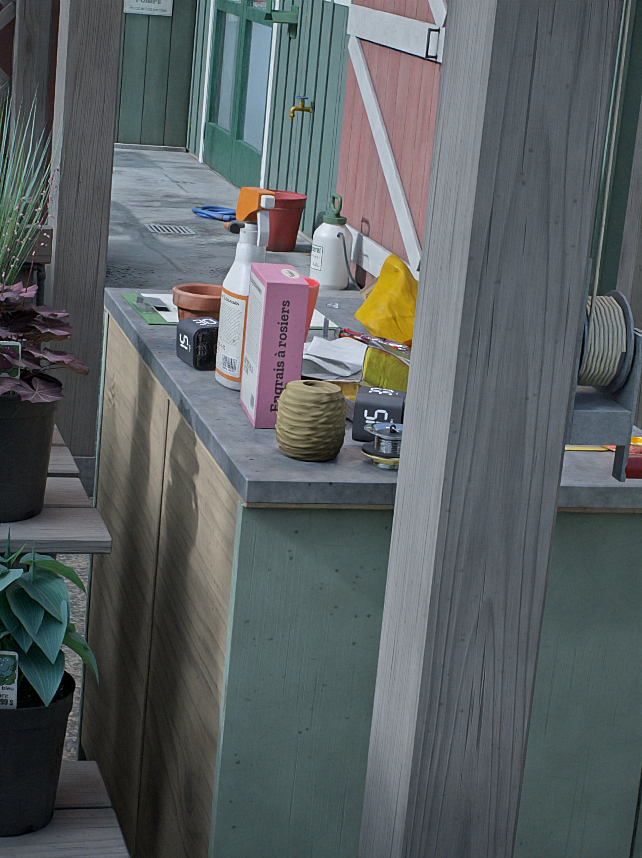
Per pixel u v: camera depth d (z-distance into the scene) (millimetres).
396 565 2210
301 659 2405
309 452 2392
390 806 2211
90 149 5013
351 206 8734
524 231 2029
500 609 2138
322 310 3324
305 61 9751
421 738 2156
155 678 2847
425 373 2126
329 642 2408
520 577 2133
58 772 2401
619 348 2114
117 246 9019
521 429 2087
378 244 8310
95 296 5117
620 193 6362
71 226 5053
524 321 2055
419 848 2192
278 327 2501
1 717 2307
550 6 1972
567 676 2503
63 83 4956
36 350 2516
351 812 2478
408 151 7957
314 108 9608
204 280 8407
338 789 2465
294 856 2475
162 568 2816
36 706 2360
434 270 2105
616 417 2120
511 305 2047
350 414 2604
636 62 6257
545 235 2035
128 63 12384
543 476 2108
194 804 2567
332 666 2418
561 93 1999
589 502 2424
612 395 2171
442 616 2123
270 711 2413
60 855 2332
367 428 2405
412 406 2167
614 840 2585
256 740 2419
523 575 2134
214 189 11103
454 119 2054
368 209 8480
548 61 1986
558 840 2564
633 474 2199
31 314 2568
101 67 4965
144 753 2917
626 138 6317
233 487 2373
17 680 2378
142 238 9293
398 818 2182
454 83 2056
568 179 2025
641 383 5748
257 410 2525
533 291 2049
